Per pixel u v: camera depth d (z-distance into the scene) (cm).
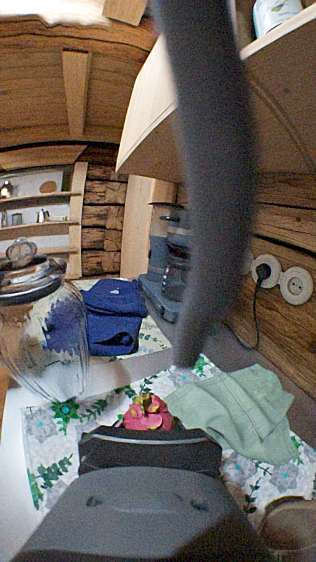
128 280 73.0
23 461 6.6
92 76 28.2
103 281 67.3
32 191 106.2
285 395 21.0
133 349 35.0
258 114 9.5
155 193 82.6
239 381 27.3
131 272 133.7
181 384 26.8
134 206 118.0
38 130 64.4
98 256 159.4
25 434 10.4
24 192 94.6
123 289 60.1
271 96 5.5
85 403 19.9
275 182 26.5
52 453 9.8
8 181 79.3
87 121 77.7
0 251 111.6
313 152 10.7
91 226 151.6
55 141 86.2
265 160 21.7
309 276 22.5
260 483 6.6
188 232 40.3
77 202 124.8
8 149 64.4
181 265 45.2
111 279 70.1
